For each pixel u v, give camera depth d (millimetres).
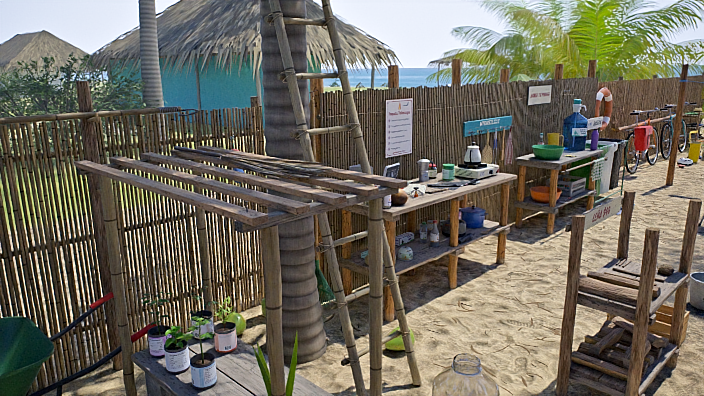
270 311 1519
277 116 2956
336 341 3512
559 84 6390
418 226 4823
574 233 2665
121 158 2315
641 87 9465
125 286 3274
